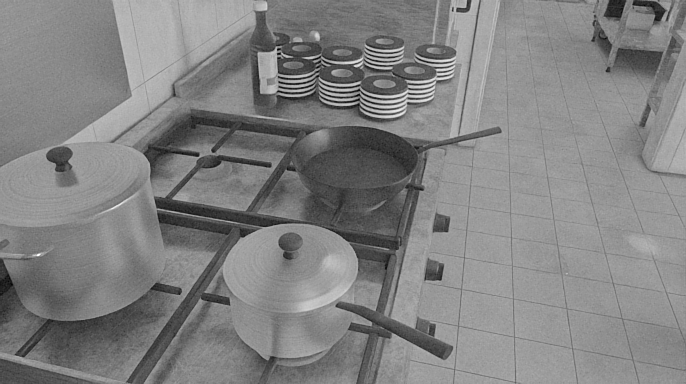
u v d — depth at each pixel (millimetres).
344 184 1068
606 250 2351
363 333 807
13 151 899
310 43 1593
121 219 718
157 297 860
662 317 2021
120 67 1144
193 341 786
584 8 5927
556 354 1861
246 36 1698
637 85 4016
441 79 1551
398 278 875
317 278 692
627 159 3049
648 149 2992
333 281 694
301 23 1784
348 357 769
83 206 685
